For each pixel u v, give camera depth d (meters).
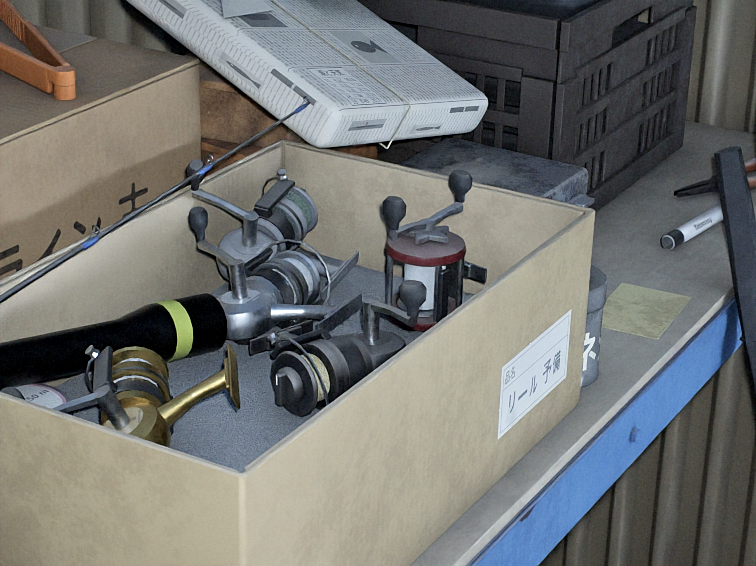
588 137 1.806
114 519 1.064
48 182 1.377
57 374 1.212
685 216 1.859
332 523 1.110
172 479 1.027
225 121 1.675
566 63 1.702
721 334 1.680
